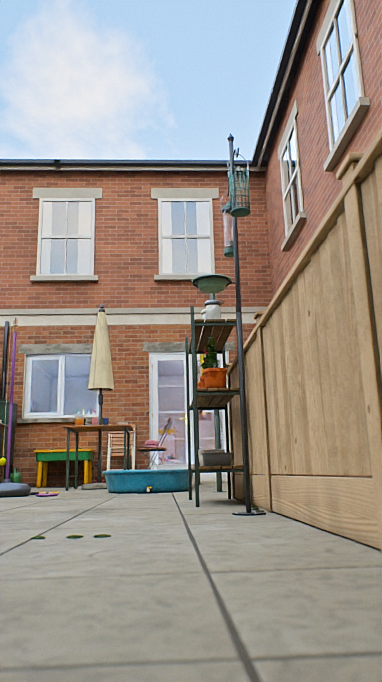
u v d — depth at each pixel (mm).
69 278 8989
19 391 8595
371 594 765
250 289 9192
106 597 787
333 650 535
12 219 9287
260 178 9706
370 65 4808
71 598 786
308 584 842
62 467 8350
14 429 8215
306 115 6908
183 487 4913
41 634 614
